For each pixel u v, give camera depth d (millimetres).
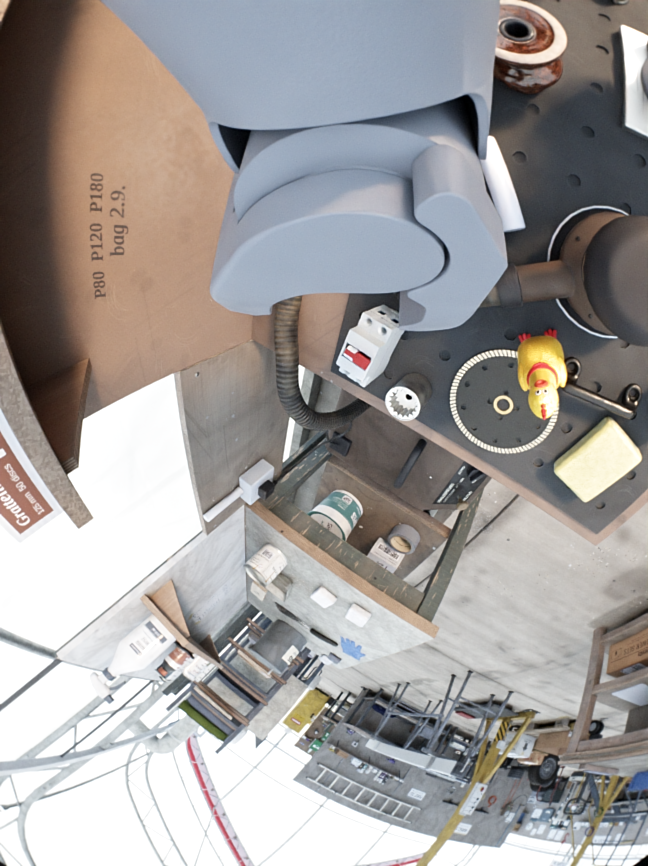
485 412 327
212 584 948
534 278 196
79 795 1065
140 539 1105
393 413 355
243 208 66
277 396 681
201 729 6353
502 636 1746
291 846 3417
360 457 883
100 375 302
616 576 1030
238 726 1560
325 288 89
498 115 161
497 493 1315
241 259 72
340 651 1086
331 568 743
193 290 354
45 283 196
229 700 2257
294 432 1817
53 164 135
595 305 137
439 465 735
